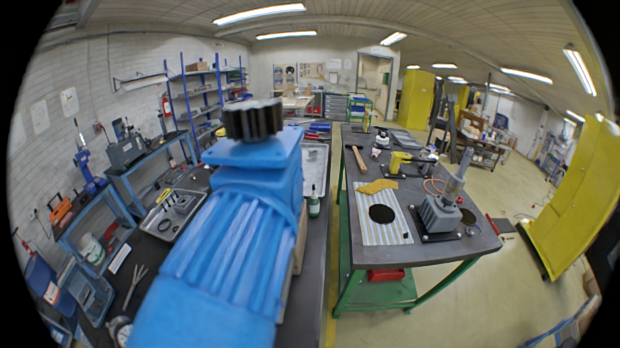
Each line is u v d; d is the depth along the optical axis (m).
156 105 1.729
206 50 2.458
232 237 0.162
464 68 4.111
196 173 0.755
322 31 3.438
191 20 1.524
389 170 0.789
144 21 0.854
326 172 0.727
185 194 0.595
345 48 4.051
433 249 0.419
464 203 0.584
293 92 3.284
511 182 2.305
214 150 0.232
